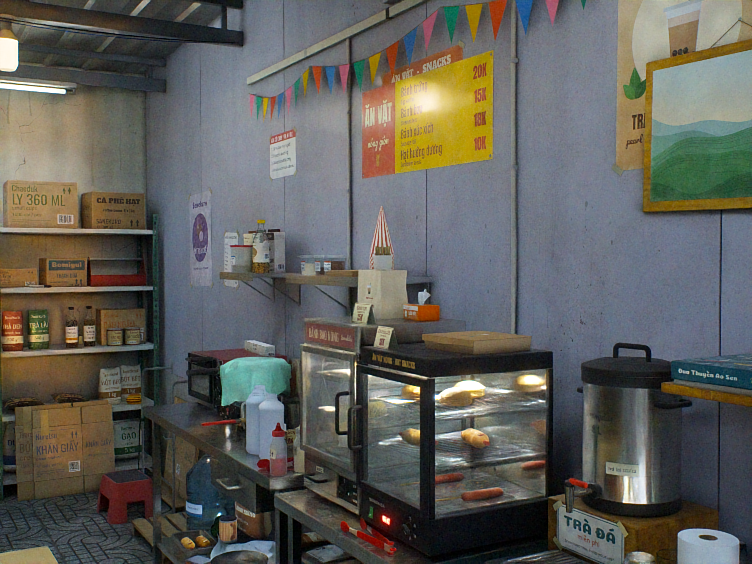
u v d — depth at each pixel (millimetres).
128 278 5763
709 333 1984
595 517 1899
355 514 2415
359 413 2306
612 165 2238
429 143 2976
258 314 4362
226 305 4765
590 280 2314
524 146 2542
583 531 1933
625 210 2201
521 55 2547
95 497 5376
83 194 5787
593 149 2297
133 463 5766
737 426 1923
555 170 2427
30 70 5268
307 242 3847
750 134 1864
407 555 2081
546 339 2471
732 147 1904
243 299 4540
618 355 2007
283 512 2701
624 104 2197
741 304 1909
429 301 2996
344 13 3508
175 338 5606
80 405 5537
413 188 3075
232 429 3247
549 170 2449
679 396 1909
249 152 4433
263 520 3907
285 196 4048
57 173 5854
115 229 5626
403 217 3137
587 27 2309
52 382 5870
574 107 2357
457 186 2840
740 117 1885
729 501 1944
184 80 5354
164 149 5754
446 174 2894
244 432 3359
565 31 2383
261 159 4295
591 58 2298
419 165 3035
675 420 1896
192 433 3341
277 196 4129
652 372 1860
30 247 5778
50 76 5327
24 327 5772
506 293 2626
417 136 3042
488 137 2689
